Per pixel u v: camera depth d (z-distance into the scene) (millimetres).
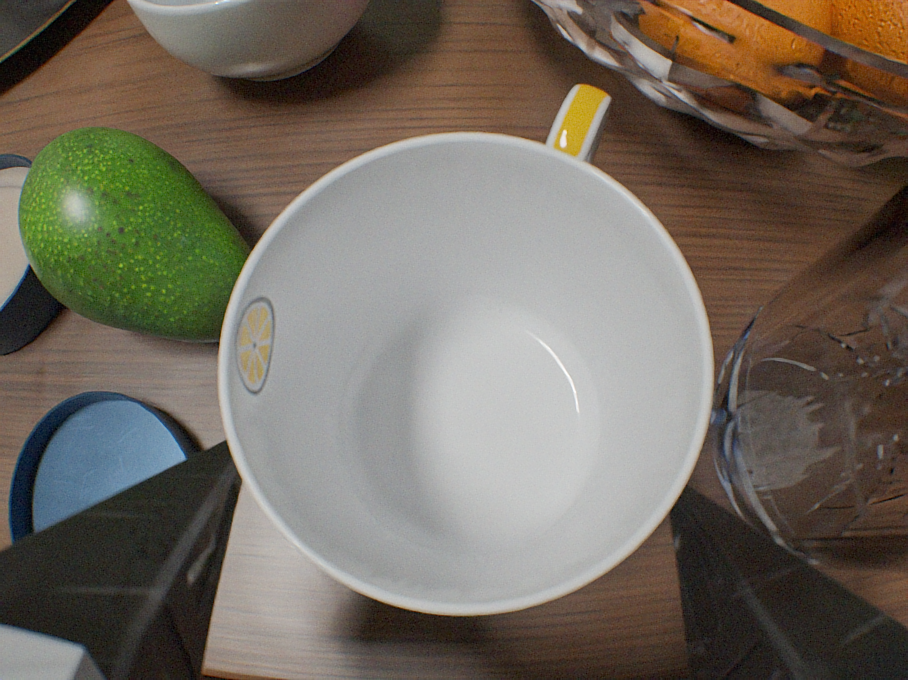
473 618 161
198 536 79
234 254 162
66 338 188
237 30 157
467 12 222
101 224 139
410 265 152
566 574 90
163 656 65
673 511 110
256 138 207
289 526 89
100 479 173
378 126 206
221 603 163
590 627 159
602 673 155
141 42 227
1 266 177
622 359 141
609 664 156
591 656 156
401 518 165
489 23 219
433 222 135
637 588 162
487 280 166
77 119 216
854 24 139
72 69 226
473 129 205
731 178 198
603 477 145
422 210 129
